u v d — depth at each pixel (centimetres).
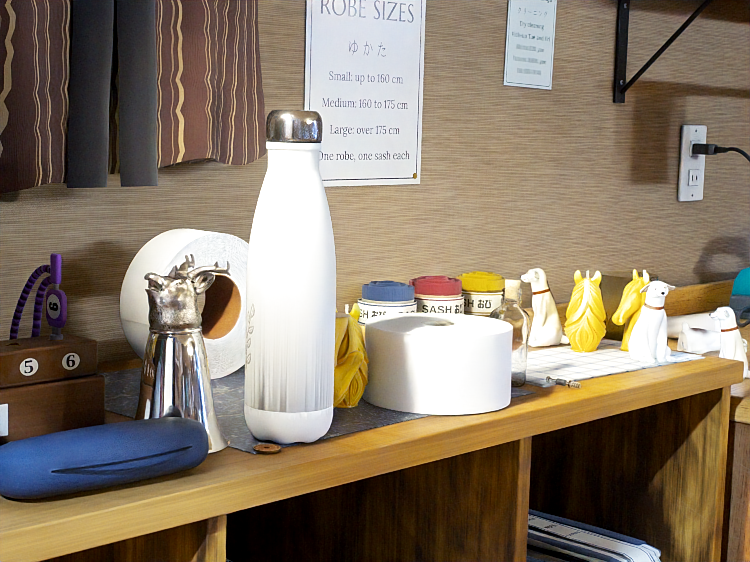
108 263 135.1
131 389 122.1
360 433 108.3
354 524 135.4
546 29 182.7
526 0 178.9
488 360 116.0
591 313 145.9
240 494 94.4
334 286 103.7
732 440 153.3
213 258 126.1
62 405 104.3
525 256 185.0
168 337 100.0
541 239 187.3
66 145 120.1
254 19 137.0
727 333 160.4
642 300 146.9
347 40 155.7
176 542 96.9
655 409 151.6
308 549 140.5
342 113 156.4
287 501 142.3
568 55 187.2
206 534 94.4
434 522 127.8
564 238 191.2
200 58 128.6
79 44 119.1
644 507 153.5
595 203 195.8
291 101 150.7
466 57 171.5
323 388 103.4
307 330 101.8
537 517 153.0
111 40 121.6
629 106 199.5
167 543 97.7
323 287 102.2
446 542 126.9
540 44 182.1
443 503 126.8
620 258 202.2
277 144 101.4
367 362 117.4
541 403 121.4
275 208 101.3
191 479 93.6
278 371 101.9
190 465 93.4
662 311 141.5
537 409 119.2
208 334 128.9
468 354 115.0
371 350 118.3
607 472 156.7
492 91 176.0
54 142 119.0
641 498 153.7
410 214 167.1
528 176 183.6
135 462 89.8
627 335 148.3
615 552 142.2
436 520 127.6
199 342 101.1
